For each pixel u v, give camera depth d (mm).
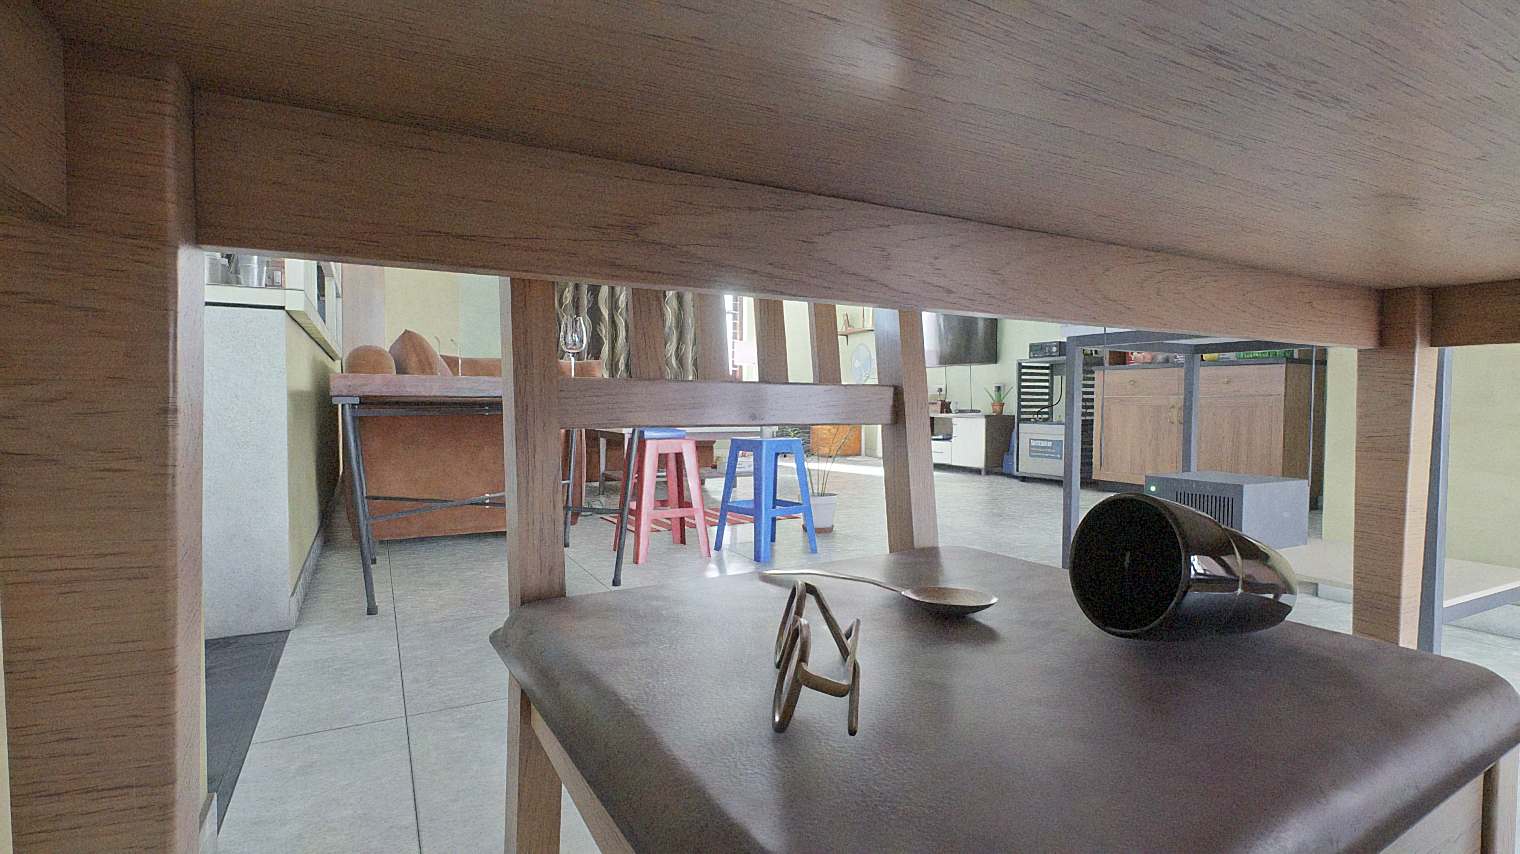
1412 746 300
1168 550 445
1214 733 297
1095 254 622
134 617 301
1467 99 330
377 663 1622
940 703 320
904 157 413
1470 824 355
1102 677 353
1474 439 1925
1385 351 867
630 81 318
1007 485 5242
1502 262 701
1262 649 397
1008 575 564
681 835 241
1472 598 1412
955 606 434
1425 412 862
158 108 296
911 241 526
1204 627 378
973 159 416
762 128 371
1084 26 269
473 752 1216
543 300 532
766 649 390
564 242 409
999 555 647
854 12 260
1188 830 232
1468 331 827
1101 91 324
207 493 1763
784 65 301
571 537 3132
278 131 344
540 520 518
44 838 292
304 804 1056
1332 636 425
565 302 6833
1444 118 352
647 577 2431
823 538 3150
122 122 291
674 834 244
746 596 497
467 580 2373
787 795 249
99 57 287
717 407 612
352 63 302
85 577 293
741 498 4435
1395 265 720
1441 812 333
